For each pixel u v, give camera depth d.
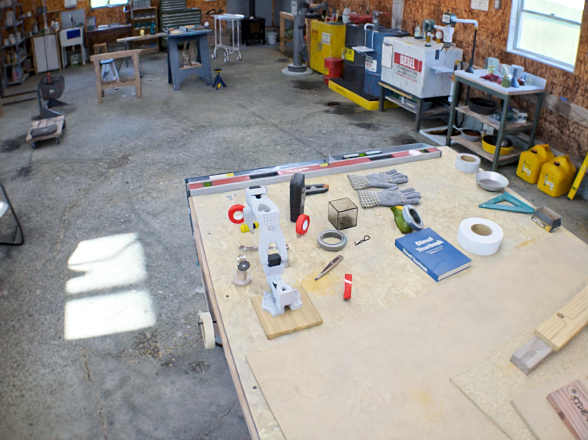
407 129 5.078
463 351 0.972
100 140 4.557
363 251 1.373
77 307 2.232
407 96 4.995
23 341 1.900
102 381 1.785
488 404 0.808
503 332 1.023
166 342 2.092
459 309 1.111
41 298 2.244
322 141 4.656
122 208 3.283
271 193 1.694
